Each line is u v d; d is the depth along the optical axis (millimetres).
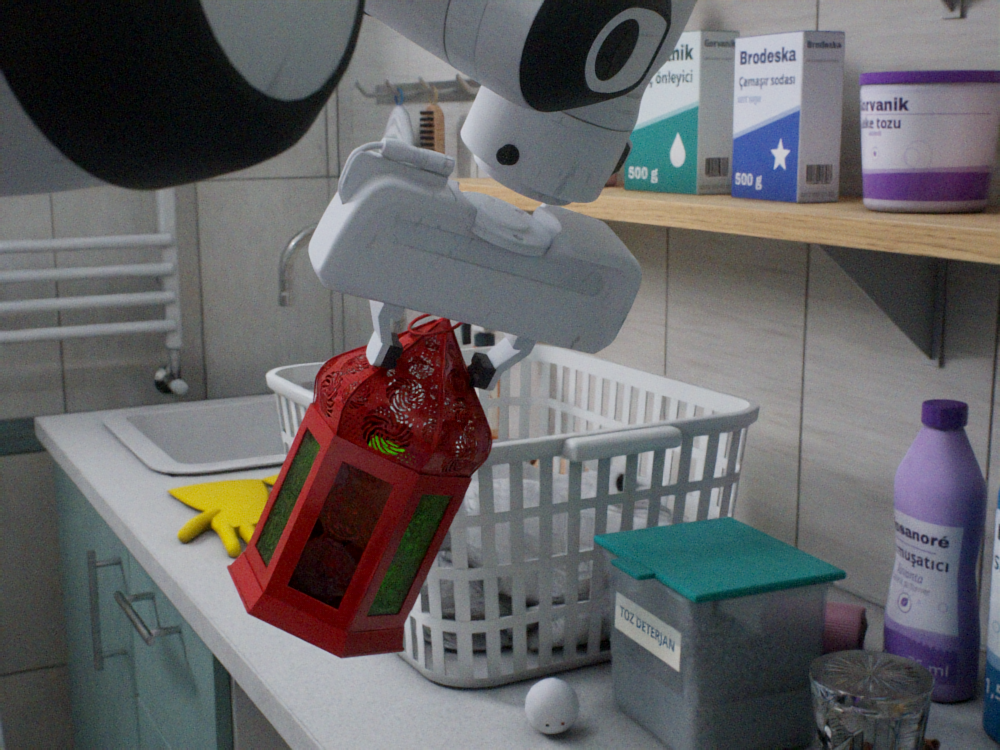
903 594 1137
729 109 1353
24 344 2349
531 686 1159
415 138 2232
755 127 1260
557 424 1546
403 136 2143
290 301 2086
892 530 1323
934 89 1040
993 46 1157
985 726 1055
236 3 259
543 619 1159
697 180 1349
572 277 817
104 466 1911
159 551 1530
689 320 1593
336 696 1141
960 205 1064
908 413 1289
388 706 1121
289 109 285
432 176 762
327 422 837
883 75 1060
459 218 766
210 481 1827
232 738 1449
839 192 1344
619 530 1242
